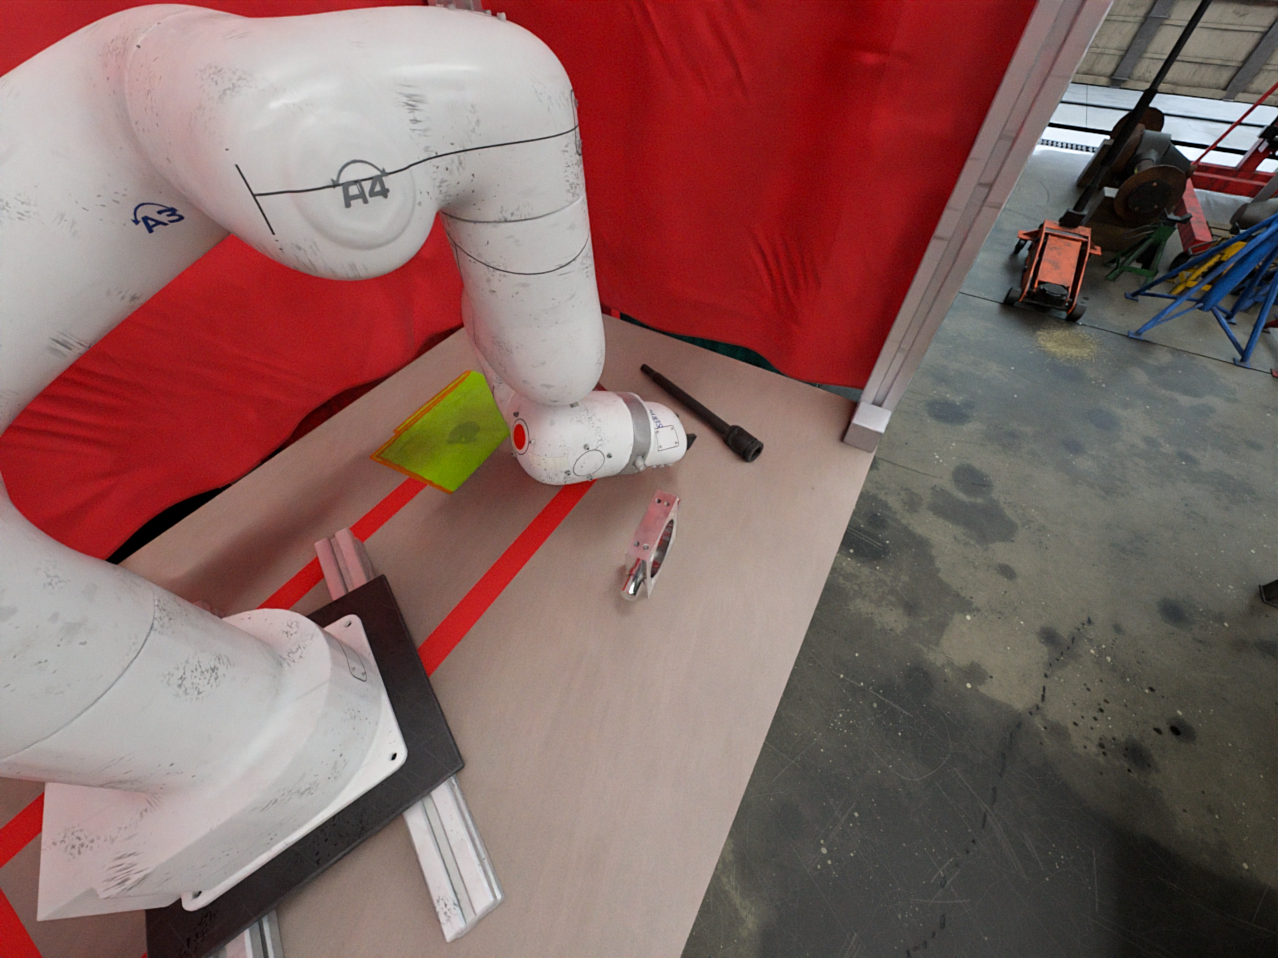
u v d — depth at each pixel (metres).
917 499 1.468
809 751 1.032
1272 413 1.714
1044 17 0.291
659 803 0.331
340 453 0.542
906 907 0.870
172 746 0.214
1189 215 2.098
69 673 0.171
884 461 1.569
